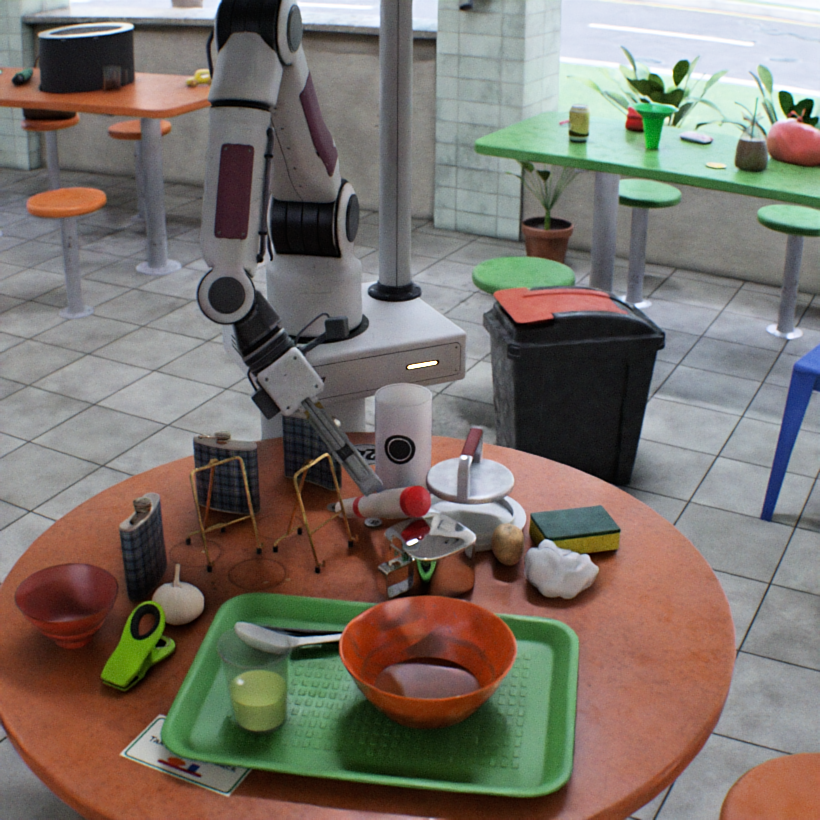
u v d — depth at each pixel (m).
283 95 1.502
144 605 1.286
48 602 1.330
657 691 1.252
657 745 1.170
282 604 1.368
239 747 1.155
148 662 1.267
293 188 1.679
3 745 2.203
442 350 1.825
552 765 1.127
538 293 3.119
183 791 1.099
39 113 5.568
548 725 1.193
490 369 3.944
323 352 1.755
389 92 1.830
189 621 1.349
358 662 1.222
